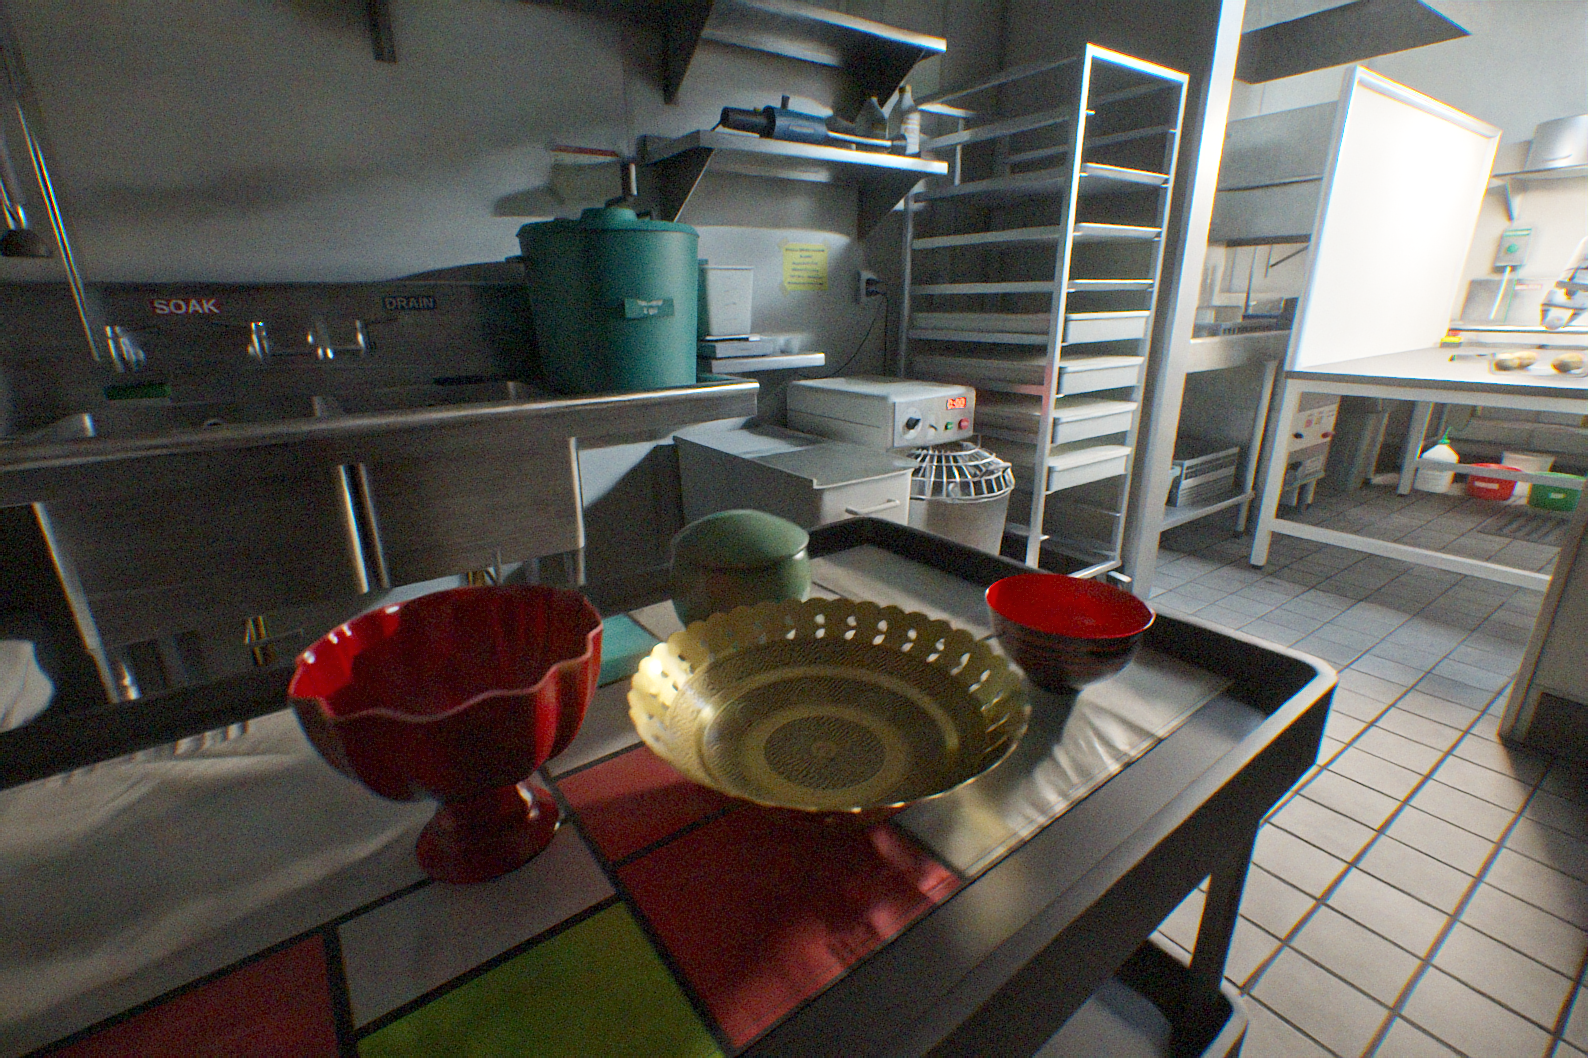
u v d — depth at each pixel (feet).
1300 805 5.253
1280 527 9.381
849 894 1.158
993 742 1.249
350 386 5.609
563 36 5.918
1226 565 9.886
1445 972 3.957
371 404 5.532
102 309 4.702
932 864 1.216
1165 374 7.767
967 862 1.219
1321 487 13.743
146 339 4.861
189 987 1.016
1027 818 1.320
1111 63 6.274
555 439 4.768
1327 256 8.864
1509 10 12.600
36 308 4.529
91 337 4.569
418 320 5.766
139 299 4.792
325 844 1.282
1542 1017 3.700
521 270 6.180
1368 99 8.446
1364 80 8.108
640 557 7.553
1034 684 1.768
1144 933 1.203
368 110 5.300
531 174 6.038
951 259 8.606
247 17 4.803
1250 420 10.682
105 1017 0.975
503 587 1.400
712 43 6.642
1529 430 13.370
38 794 1.426
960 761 1.286
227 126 4.880
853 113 7.702
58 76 4.386
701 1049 0.922
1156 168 7.465
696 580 1.771
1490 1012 3.730
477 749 1.017
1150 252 7.675
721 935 1.087
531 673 1.385
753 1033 0.941
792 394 7.767
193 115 4.771
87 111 4.491
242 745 1.576
